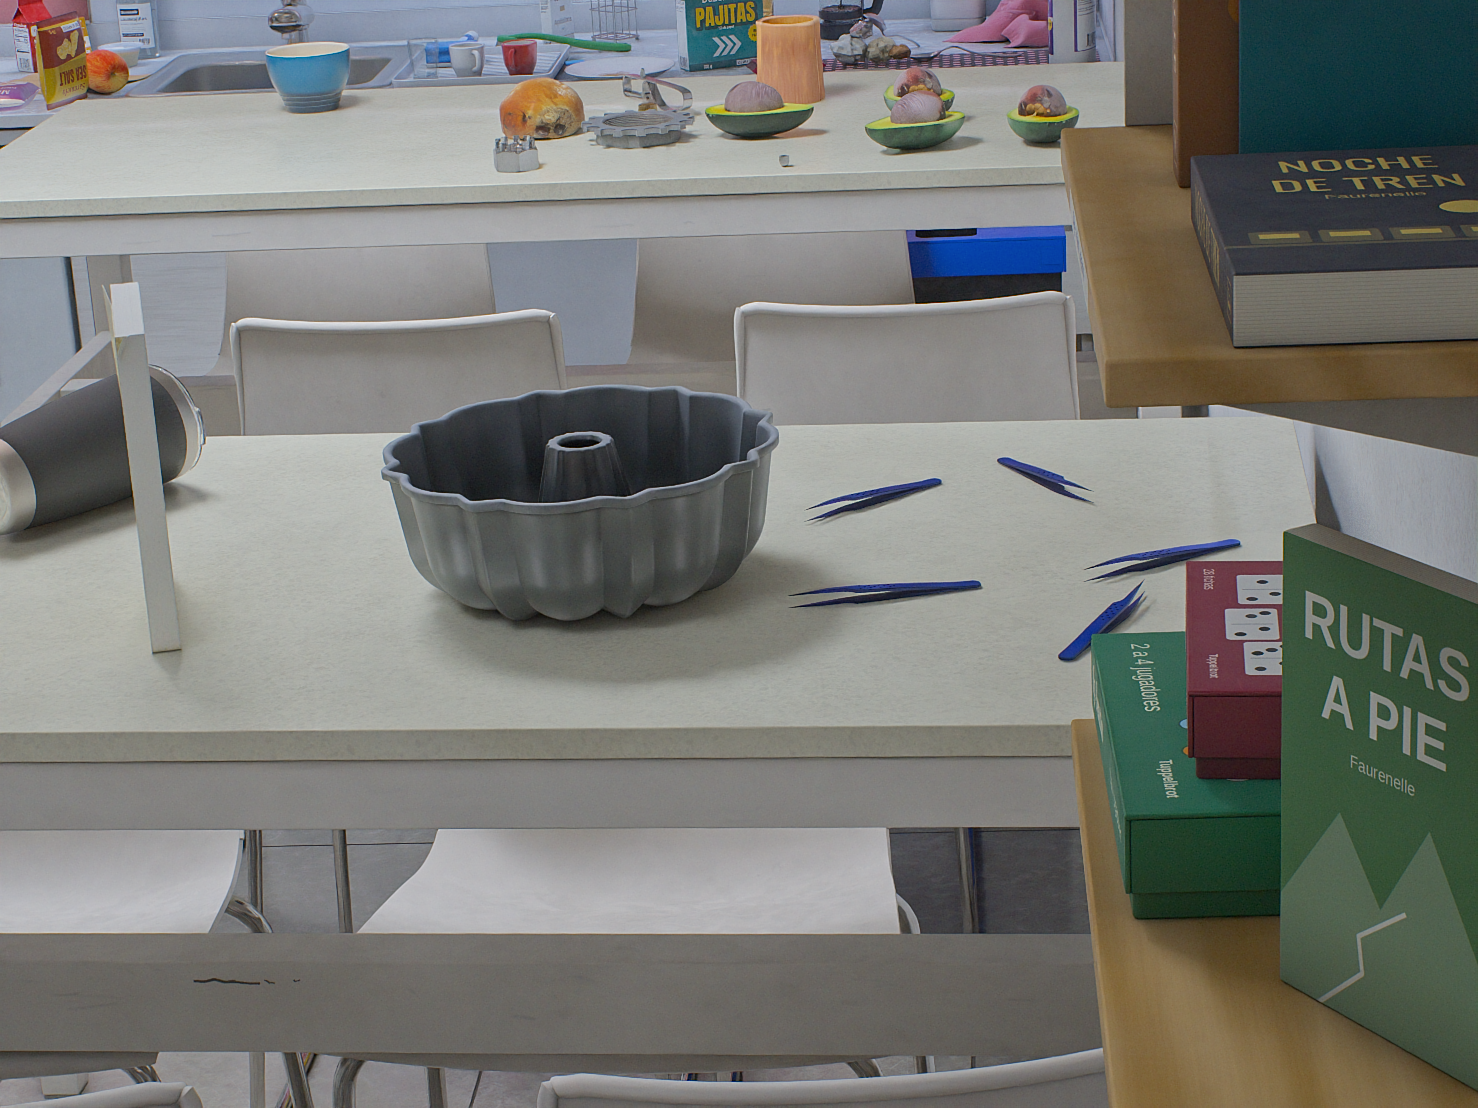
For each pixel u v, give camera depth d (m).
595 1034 2.183
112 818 1.850
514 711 1.825
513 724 1.805
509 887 2.573
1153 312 1.106
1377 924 1.190
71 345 5.346
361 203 3.322
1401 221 1.101
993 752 1.771
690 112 3.641
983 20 5.527
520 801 1.817
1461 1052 1.162
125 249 3.365
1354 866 1.195
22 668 1.940
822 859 2.574
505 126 3.532
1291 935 1.240
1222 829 1.295
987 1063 3.684
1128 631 1.899
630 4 5.685
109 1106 1.619
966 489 2.190
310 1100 2.708
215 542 2.165
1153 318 1.098
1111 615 1.904
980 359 3.174
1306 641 1.193
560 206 3.307
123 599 2.057
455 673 1.891
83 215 3.353
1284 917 1.242
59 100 5.245
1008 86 3.695
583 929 2.466
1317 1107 1.154
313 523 2.195
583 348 5.297
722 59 5.279
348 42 5.743
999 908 4.088
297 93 3.745
